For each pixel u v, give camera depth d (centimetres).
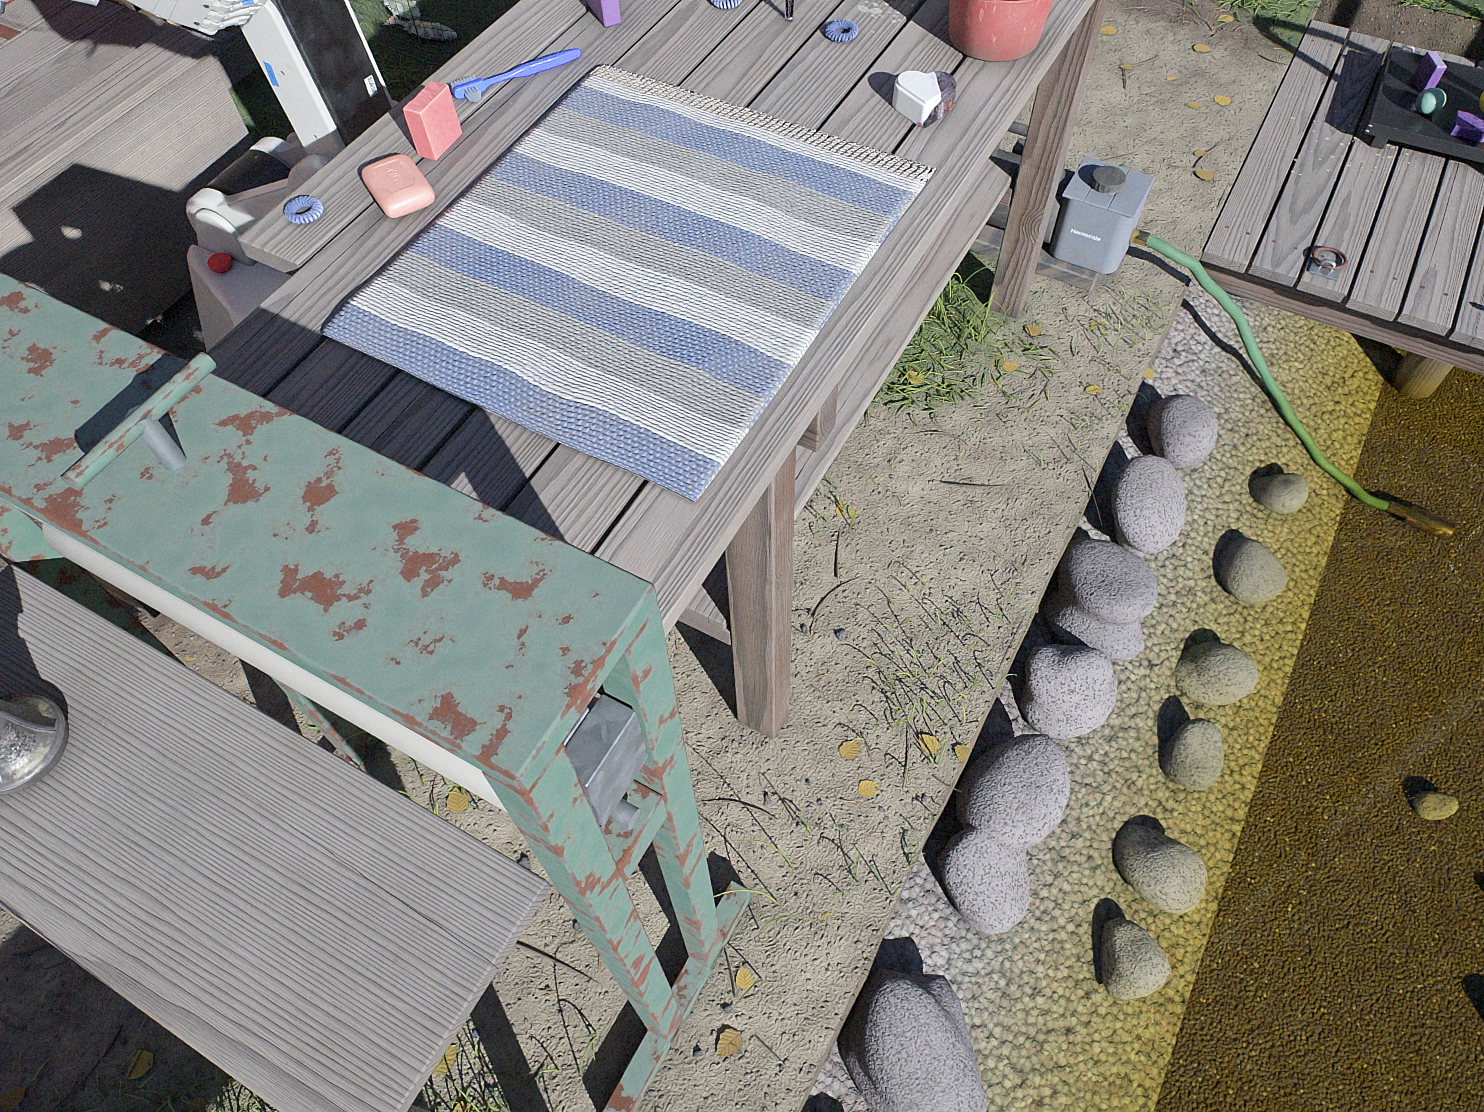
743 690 162.9
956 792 176.0
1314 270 229.5
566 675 63.8
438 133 126.8
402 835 85.3
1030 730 189.6
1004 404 211.2
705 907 128.5
